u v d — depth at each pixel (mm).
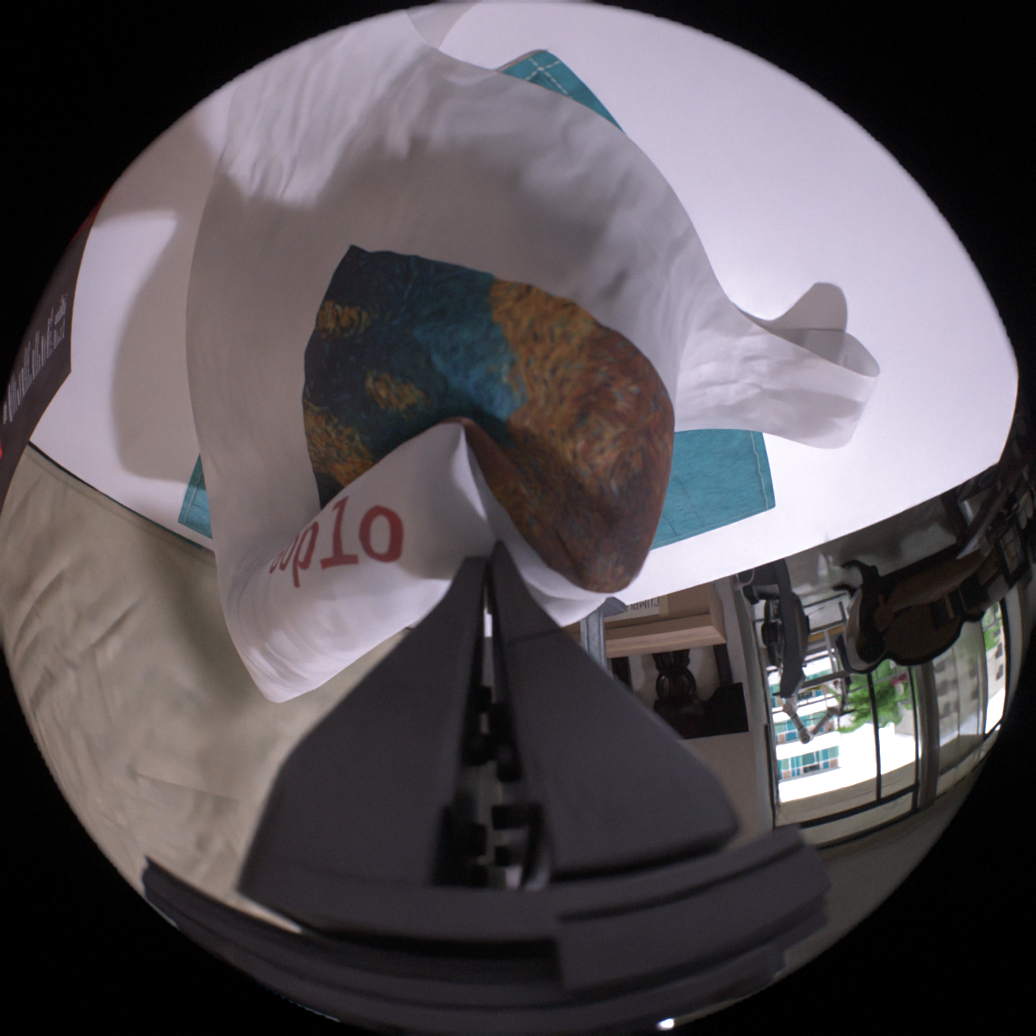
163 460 205
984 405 122
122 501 248
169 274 98
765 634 1413
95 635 199
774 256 105
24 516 141
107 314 99
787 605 1331
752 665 1573
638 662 1293
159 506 257
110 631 215
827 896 1009
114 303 96
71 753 118
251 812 257
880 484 224
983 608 1379
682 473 225
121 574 242
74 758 118
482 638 82
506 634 61
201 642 303
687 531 286
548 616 65
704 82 50
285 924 202
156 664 251
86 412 149
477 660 69
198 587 319
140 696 223
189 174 62
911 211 53
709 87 51
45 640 140
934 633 1728
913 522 1611
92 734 155
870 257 88
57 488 187
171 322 120
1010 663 929
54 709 121
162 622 271
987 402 118
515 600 70
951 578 1473
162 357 135
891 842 1135
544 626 63
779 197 83
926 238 59
